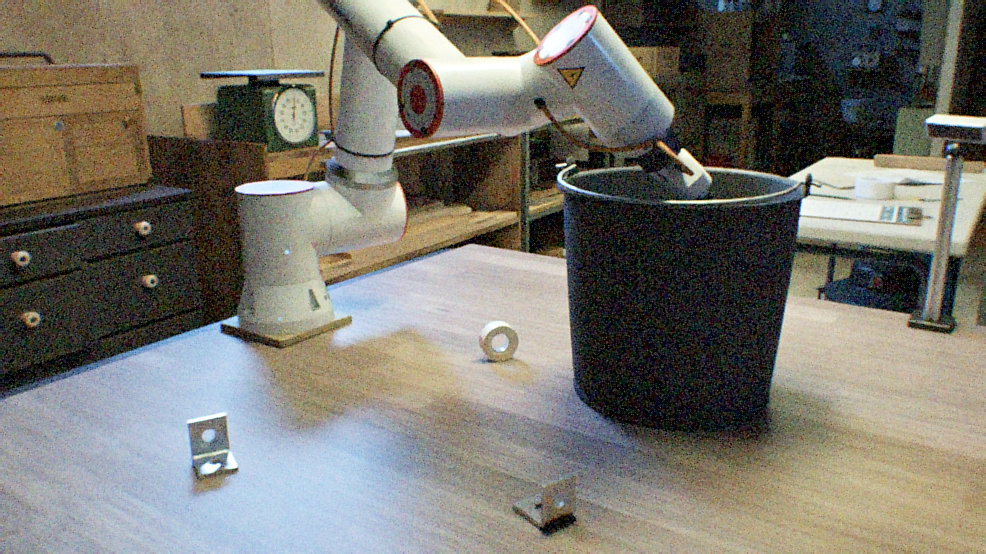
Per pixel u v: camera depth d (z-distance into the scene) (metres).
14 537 0.739
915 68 6.765
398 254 2.589
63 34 2.155
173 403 1.014
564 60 0.776
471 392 1.039
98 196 2.041
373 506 0.783
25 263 1.711
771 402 1.002
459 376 1.090
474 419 0.964
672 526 0.747
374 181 1.252
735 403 0.931
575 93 0.802
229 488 0.818
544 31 4.202
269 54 2.736
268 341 1.210
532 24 4.095
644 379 0.920
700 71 5.206
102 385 1.071
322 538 0.733
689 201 0.836
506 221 3.094
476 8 3.678
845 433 0.921
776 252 0.887
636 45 5.167
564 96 0.815
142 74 2.360
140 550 0.718
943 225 1.222
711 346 0.893
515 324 1.290
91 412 0.991
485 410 0.987
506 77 0.835
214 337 1.244
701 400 0.917
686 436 0.918
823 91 7.200
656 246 0.863
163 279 2.084
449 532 0.741
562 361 1.138
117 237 1.960
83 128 1.969
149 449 0.899
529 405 1.000
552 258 1.687
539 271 1.591
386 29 0.858
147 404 1.012
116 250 1.963
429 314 1.342
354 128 1.216
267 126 2.121
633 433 0.926
